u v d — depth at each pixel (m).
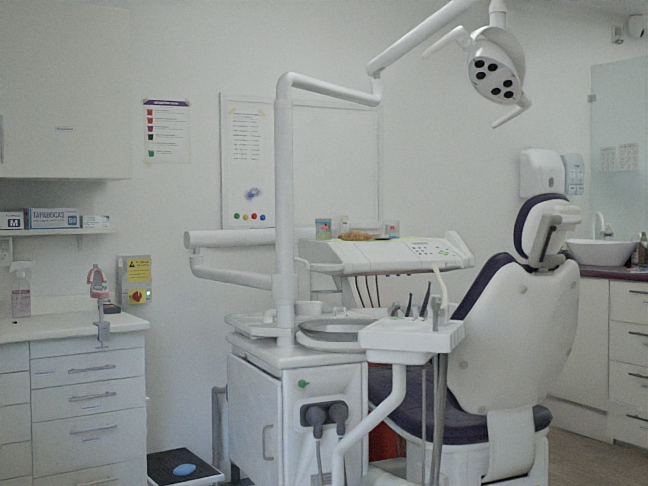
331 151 3.798
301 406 2.291
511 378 2.292
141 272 3.264
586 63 4.782
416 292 4.131
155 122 3.329
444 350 1.919
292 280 2.449
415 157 4.094
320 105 3.746
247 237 3.190
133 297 3.244
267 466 2.375
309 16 3.718
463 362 2.232
